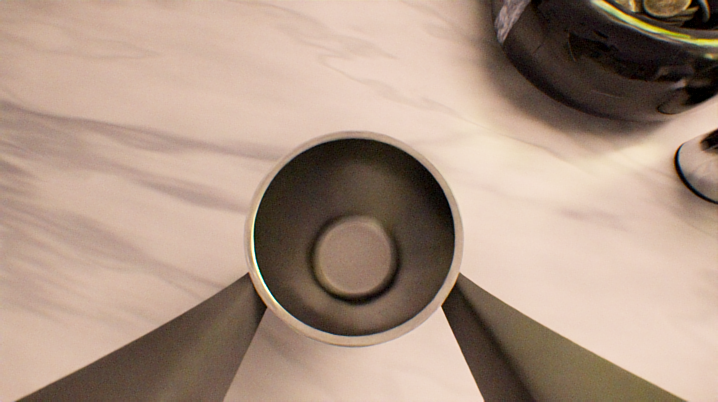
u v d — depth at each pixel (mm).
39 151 216
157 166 214
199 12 261
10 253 193
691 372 177
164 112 228
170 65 242
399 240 180
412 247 158
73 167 212
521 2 206
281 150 219
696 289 193
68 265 191
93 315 182
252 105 231
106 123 224
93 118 225
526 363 66
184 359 66
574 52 191
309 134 224
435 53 251
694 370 178
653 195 213
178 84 236
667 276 195
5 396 168
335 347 178
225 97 233
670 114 204
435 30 259
